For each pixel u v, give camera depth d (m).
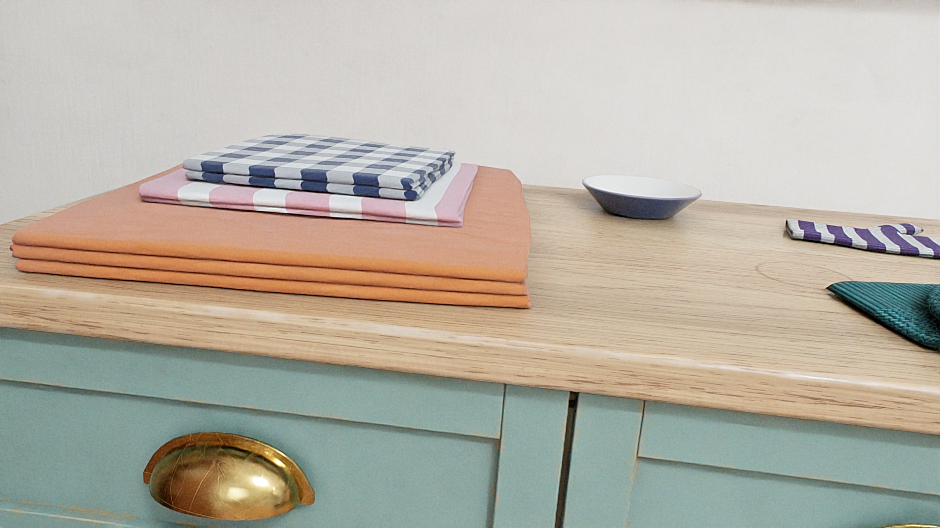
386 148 0.622
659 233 0.627
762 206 0.772
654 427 0.399
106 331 0.409
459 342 0.385
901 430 0.383
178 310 0.400
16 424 0.460
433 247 0.444
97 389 0.436
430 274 0.418
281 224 0.473
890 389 0.363
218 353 0.420
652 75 0.782
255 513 0.418
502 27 0.788
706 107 0.785
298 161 0.533
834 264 0.567
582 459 0.410
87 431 0.455
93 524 0.464
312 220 0.486
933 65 0.747
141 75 0.851
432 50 0.803
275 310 0.399
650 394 0.379
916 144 0.770
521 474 0.417
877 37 0.747
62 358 0.434
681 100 0.786
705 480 0.413
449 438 0.426
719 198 0.809
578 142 0.811
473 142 0.825
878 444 0.386
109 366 0.431
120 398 0.445
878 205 0.791
